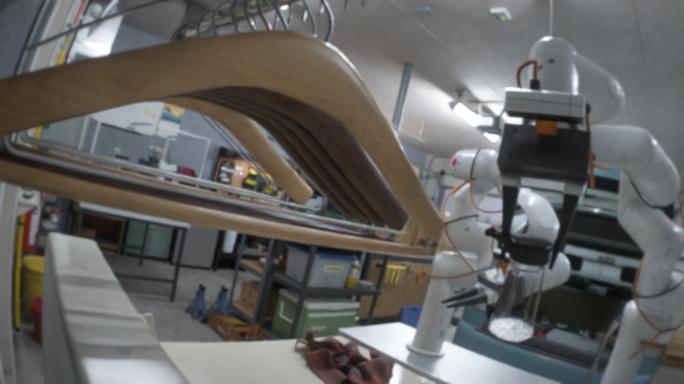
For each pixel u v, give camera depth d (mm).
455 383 877
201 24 458
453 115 5135
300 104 338
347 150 380
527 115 372
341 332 1164
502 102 4027
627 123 3232
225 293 3257
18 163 193
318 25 3365
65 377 231
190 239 4543
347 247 327
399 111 3754
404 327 1344
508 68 3155
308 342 792
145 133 4520
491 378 938
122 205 197
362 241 337
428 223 401
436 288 1097
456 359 1072
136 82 190
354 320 3264
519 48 2720
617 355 688
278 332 3025
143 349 260
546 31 2315
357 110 308
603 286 4108
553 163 373
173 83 206
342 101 296
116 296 345
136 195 204
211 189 5236
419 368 954
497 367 1038
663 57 1861
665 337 604
